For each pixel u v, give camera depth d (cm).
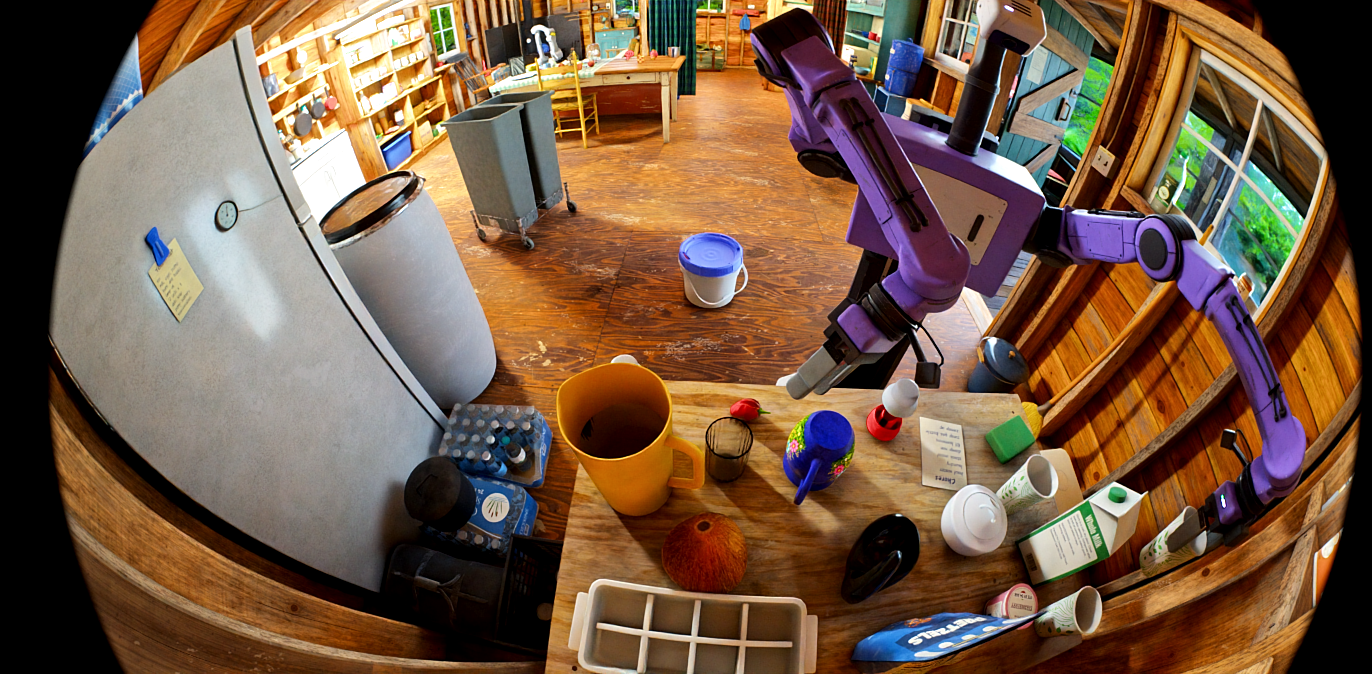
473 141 177.3
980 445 64.4
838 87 34.8
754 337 188.5
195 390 33.3
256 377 52.1
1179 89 42.6
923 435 65.8
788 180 297.6
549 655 42.8
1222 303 17.8
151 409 20.2
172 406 26.4
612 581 47.0
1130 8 41.9
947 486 59.4
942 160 53.7
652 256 226.5
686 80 420.2
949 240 35.4
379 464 98.4
